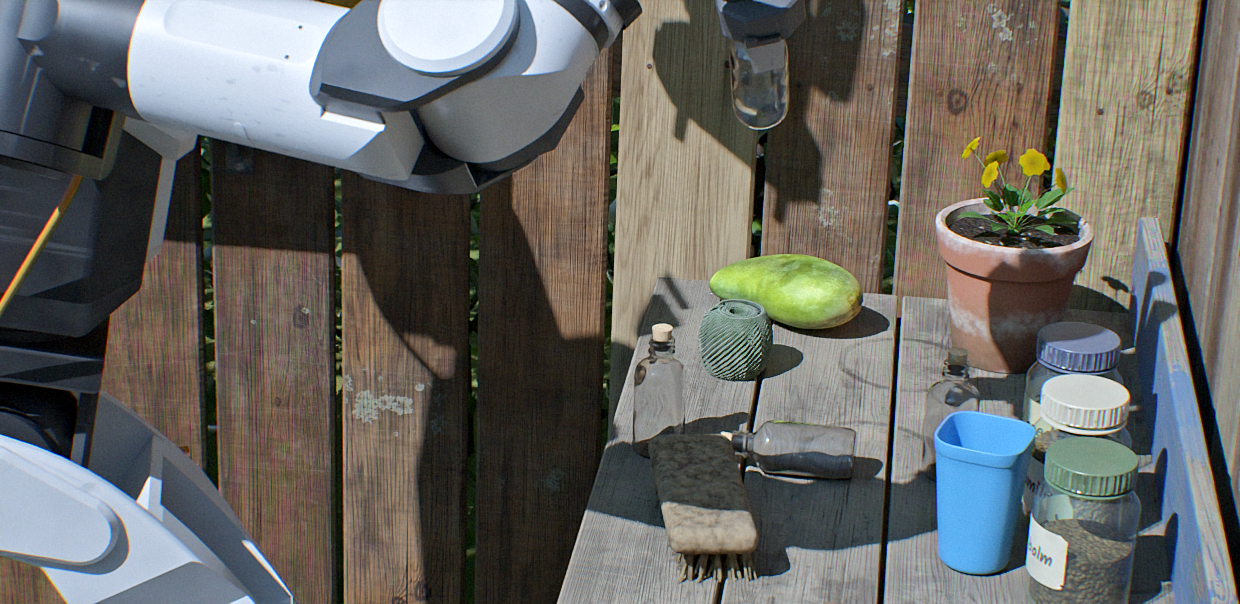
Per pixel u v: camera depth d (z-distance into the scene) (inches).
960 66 87.76
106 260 68.54
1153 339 80.28
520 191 91.46
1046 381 72.35
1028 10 86.76
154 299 94.80
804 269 85.71
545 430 94.78
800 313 85.26
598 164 90.72
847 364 84.20
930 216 89.86
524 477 95.59
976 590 70.02
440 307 93.41
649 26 88.68
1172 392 74.20
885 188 89.69
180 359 95.57
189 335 95.16
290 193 92.59
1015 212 85.88
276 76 57.07
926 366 84.27
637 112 89.87
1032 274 81.77
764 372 83.44
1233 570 70.49
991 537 70.05
